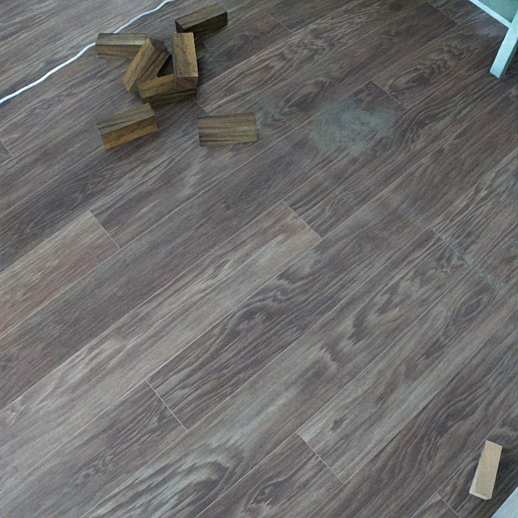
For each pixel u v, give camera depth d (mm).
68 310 1221
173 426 1117
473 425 1133
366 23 1670
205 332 1209
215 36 1620
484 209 1374
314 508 1054
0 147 1419
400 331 1223
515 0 1487
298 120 1478
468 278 1286
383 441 1116
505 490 1072
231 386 1159
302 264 1289
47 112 1475
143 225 1322
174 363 1177
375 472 1087
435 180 1407
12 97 1500
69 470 1067
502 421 1137
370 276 1280
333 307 1244
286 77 1549
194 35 1603
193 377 1165
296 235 1322
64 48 1591
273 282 1267
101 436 1102
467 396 1161
